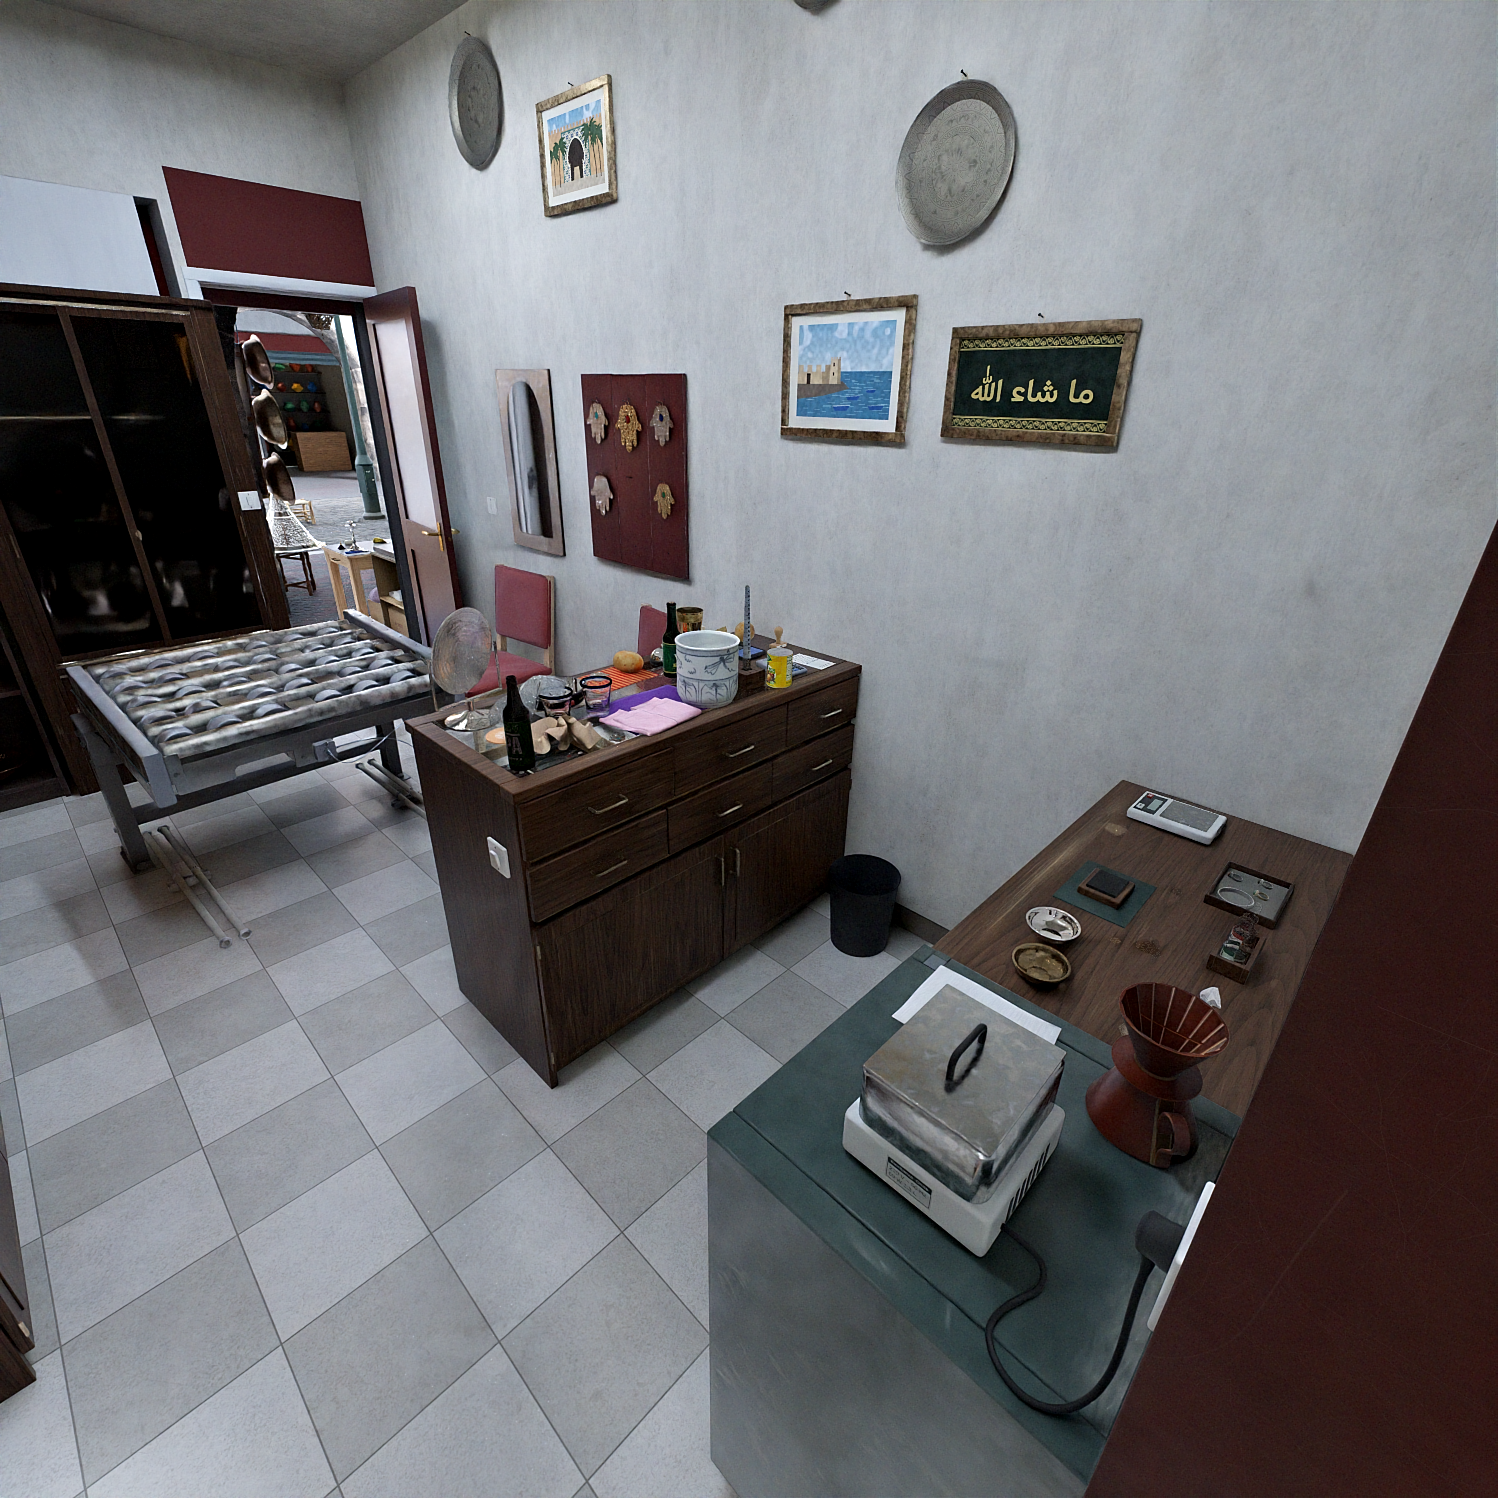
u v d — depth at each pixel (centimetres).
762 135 213.6
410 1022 221.7
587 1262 161.5
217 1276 157.5
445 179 326.3
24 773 336.7
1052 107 162.9
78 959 243.1
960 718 224.3
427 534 390.6
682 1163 182.7
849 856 259.1
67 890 276.0
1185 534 169.0
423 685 272.6
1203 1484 43.4
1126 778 194.6
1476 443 133.3
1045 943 135.1
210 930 257.4
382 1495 126.8
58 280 316.1
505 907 185.6
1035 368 180.0
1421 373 135.5
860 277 205.4
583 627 354.0
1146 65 149.8
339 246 382.2
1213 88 143.8
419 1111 194.4
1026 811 217.9
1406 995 29.3
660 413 270.7
